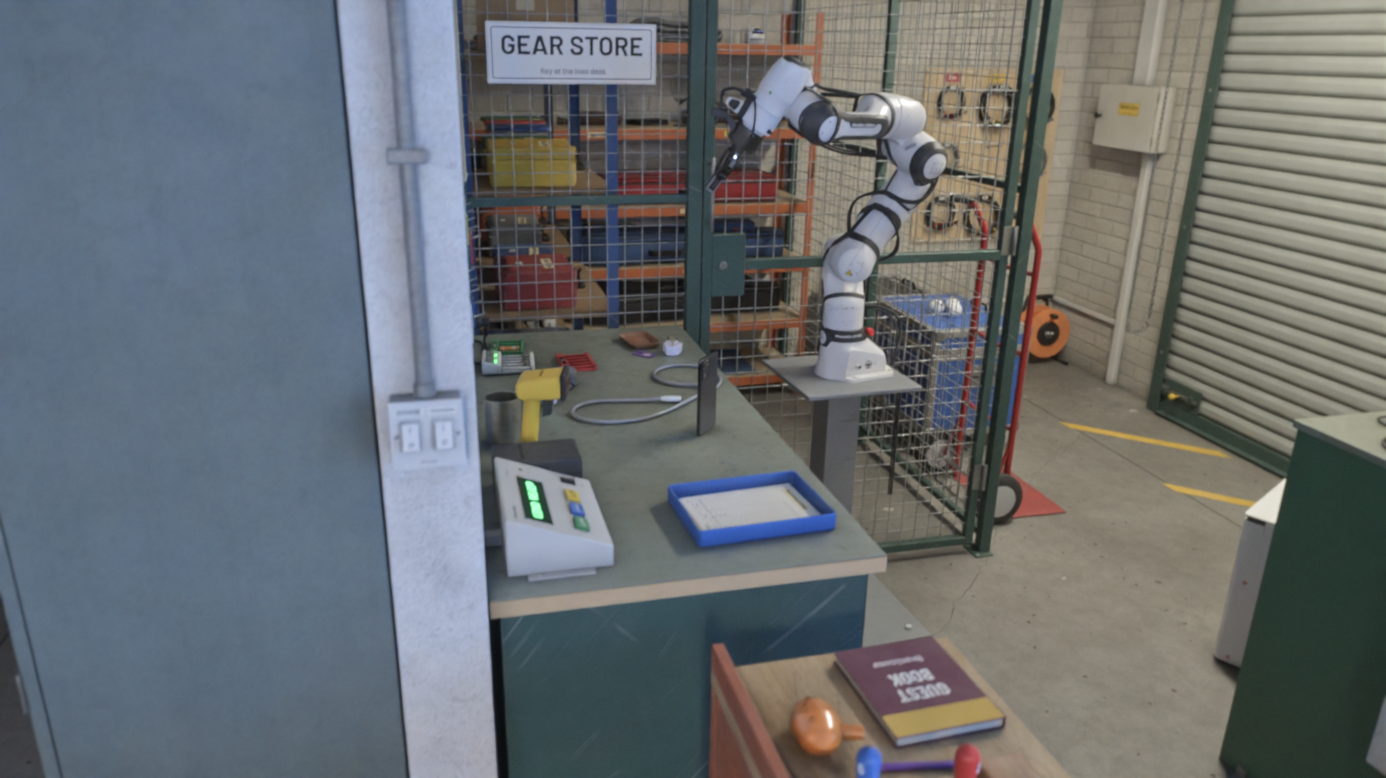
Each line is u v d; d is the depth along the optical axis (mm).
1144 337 4904
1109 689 2679
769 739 1120
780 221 5026
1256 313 4143
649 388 2256
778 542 1566
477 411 2098
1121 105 4799
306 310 1138
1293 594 2169
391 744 1354
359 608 1276
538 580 1443
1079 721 2549
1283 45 3920
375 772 1363
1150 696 2653
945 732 1185
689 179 2708
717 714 1299
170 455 1154
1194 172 4394
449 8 1072
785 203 4557
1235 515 3702
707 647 1515
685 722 1551
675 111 4743
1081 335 5387
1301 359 3936
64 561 1164
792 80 2211
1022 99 2881
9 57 987
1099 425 4572
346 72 1067
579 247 3559
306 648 1276
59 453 1122
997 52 5050
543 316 2754
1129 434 4470
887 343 4412
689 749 1571
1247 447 4230
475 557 1294
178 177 1060
